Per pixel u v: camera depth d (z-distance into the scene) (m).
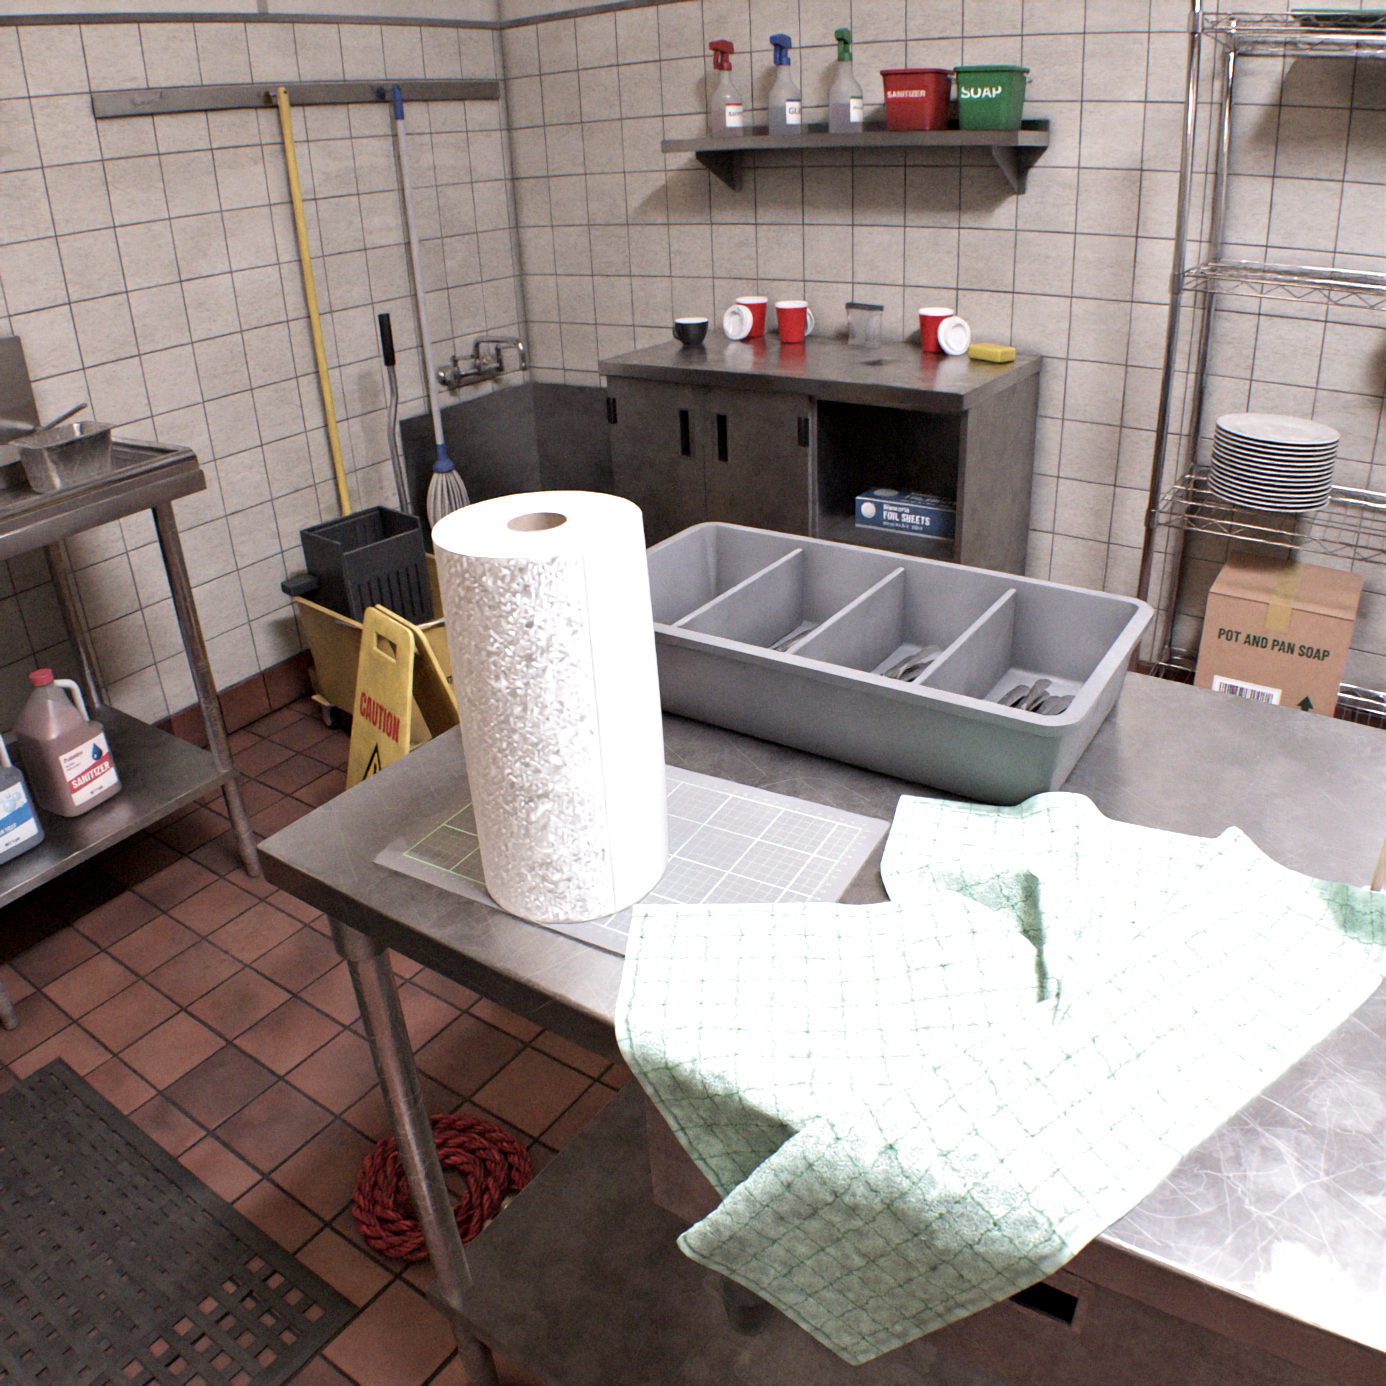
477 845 0.905
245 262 2.752
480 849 0.837
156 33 2.375
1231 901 0.775
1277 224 2.293
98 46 2.271
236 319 2.775
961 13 2.490
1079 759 0.986
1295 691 2.317
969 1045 0.649
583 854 0.784
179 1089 1.863
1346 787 0.917
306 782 2.810
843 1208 0.622
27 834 2.038
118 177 2.405
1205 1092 0.624
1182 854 0.840
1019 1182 0.574
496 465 3.713
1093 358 2.670
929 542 2.685
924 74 2.424
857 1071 0.663
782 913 0.802
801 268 3.027
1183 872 0.820
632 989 0.739
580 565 0.692
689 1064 0.682
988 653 1.068
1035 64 2.447
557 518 0.760
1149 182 2.417
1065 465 2.827
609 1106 1.479
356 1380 1.376
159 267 2.556
